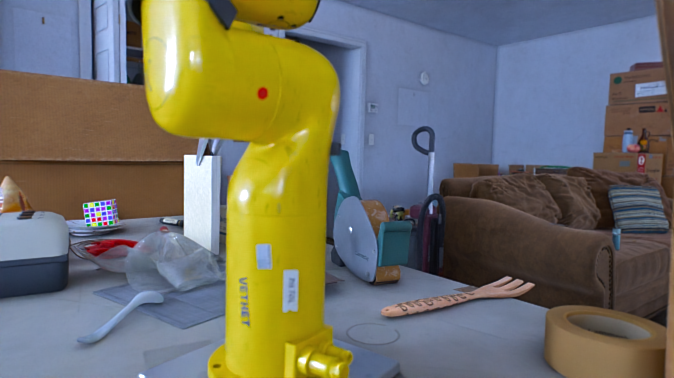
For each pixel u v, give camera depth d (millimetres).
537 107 5593
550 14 4646
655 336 451
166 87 330
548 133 5491
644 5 4358
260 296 388
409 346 522
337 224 872
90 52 3063
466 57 5616
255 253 387
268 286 387
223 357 434
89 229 1127
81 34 3025
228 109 343
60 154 1274
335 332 557
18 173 1293
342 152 921
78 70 3040
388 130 4864
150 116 1458
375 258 734
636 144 4053
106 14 2918
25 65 2865
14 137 1221
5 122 1219
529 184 2910
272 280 386
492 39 5652
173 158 1462
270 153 399
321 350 398
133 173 1479
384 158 4853
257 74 350
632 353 424
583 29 5163
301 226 392
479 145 5907
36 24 2887
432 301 641
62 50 2979
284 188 383
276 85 364
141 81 3553
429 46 5182
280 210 383
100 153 1336
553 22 4916
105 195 1432
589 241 2032
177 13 322
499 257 2355
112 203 1162
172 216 1490
